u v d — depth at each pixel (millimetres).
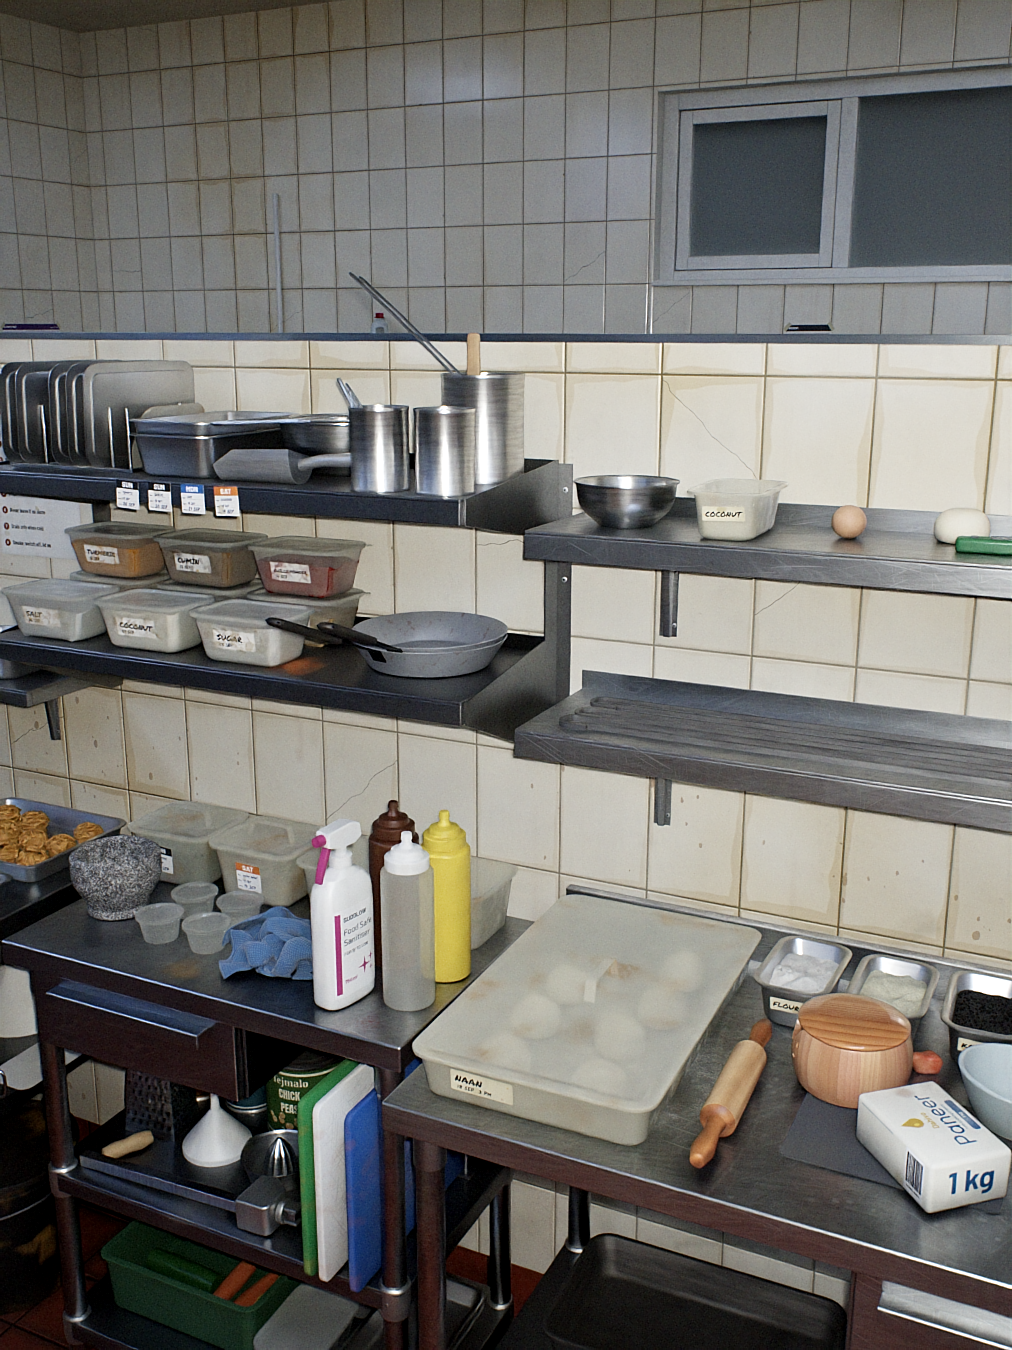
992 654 1812
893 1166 1501
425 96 4598
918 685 1866
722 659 1987
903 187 4071
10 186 4959
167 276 5250
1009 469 1749
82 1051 2135
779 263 4267
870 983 1869
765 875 2035
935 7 3841
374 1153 1958
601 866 2160
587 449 2007
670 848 2096
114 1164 2235
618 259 4425
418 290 4778
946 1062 1752
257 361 2234
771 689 1963
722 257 4343
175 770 2526
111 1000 2078
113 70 5144
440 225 4682
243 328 5147
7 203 4955
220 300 5164
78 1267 2311
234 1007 1947
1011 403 1730
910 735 1849
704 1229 2230
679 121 4307
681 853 2090
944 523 1708
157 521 2408
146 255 5272
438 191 4656
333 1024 1887
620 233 4402
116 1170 2230
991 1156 1451
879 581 1634
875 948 1942
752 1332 2068
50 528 2524
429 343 1995
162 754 2531
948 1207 1449
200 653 2103
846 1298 2139
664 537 1769
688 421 1927
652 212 4339
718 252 4364
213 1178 2236
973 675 1829
